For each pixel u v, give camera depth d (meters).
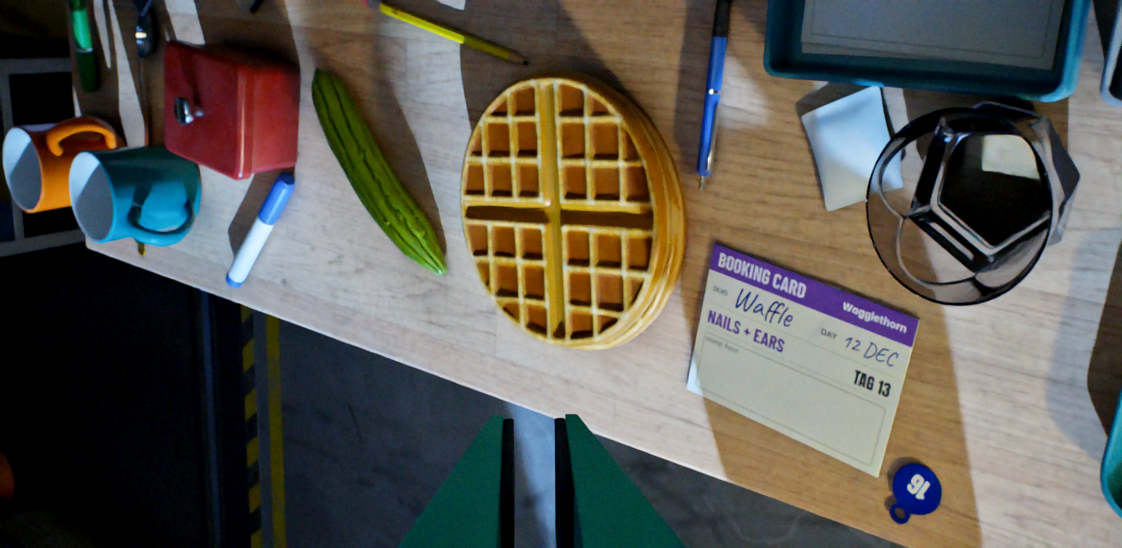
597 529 0.138
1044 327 0.549
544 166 0.685
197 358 2.607
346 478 2.357
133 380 2.853
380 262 0.856
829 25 0.578
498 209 0.721
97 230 0.959
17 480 3.386
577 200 0.673
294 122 0.878
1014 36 0.521
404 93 0.802
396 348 0.864
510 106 0.691
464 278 0.801
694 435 0.698
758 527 1.710
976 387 0.577
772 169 0.626
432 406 2.136
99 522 3.138
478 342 0.805
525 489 2.019
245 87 0.822
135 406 2.874
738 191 0.643
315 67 0.859
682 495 1.792
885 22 0.559
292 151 0.885
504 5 0.727
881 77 0.551
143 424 2.866
